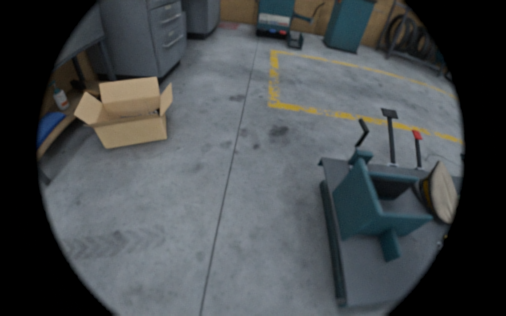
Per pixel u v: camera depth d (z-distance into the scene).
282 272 0.686
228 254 0.715
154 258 0.669
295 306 0.607
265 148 1.144
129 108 1.127
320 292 0.643
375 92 1.919
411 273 0.535
